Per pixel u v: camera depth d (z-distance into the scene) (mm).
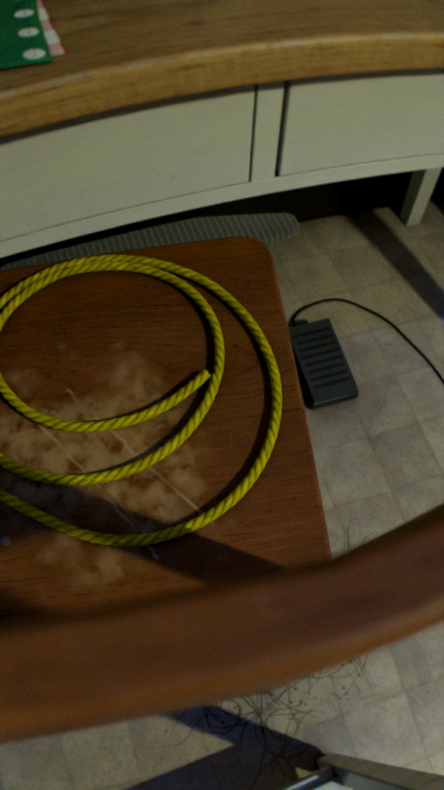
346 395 1000
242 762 809
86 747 826
